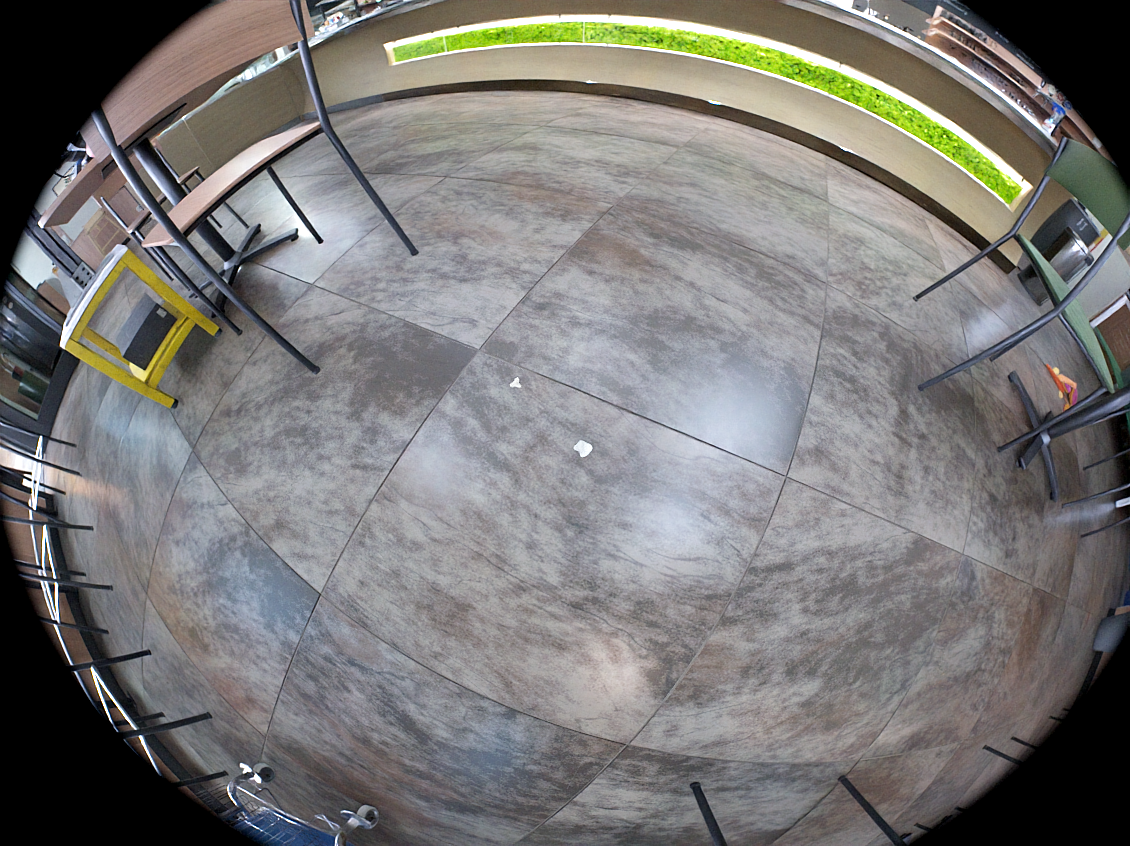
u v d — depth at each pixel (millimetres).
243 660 358
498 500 545
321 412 600
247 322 706
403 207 873
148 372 478
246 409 599
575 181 907
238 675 335
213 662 330
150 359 490
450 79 1476
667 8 738
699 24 827
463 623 460
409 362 644
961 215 969
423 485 551
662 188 900
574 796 303
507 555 510
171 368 652
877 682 372
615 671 431
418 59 1342
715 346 664
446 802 268
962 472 551
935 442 584
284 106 1582
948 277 614
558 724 387
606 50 1131
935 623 409
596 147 1027
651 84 1252
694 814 259
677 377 636
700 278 738
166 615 347
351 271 759
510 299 705
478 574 495
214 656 340
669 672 429
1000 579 418
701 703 399
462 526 526
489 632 456
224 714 256
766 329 686
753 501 545
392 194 916
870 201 1020
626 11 821
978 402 630
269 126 1636
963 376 663
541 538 522
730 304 710
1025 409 626
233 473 537
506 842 209
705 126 1207
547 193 876
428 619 459
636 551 515
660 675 427
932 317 746
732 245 794
